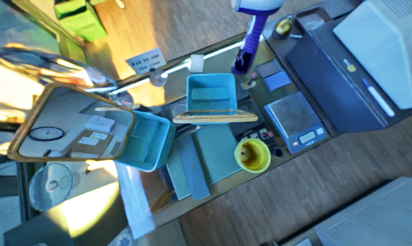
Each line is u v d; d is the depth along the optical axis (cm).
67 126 23.6
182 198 36.7
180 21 170.4
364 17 30.2
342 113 37.4
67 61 22.3
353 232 88.3
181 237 104.3
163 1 179.1
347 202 118.0
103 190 58.6
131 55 158.0
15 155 18.8
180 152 37.8
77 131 25.0
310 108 40.1
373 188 119.8
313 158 127.5
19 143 18.9
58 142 22.9
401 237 74.5
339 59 34.6
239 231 113.1
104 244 48.7
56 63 22.6
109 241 50.9
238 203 118.4
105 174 73.3
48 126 21.5
